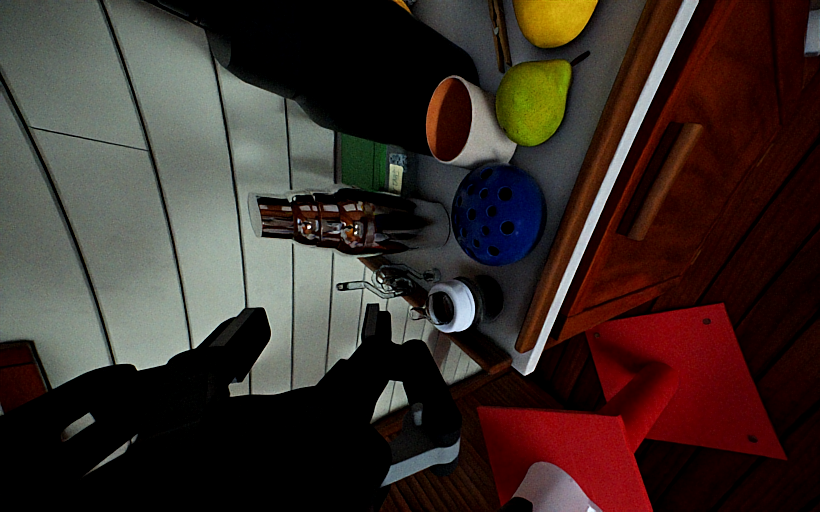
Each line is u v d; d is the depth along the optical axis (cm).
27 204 40.7
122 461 9.0
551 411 57.2
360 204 35.5
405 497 82.6
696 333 101.6
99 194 43.0
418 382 13.0
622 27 28.2
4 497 9.8
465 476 90.7
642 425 78.9
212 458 9.8
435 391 12.7
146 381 12.8
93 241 44.5
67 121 39.7
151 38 40.5
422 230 42.3
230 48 26.4
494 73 37.7
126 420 12.8
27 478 10.6
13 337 45.0
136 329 51.1
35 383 46.8
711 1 29.7
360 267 70.4
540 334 38.1
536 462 61.1
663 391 94.4
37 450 10.7
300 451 9.7
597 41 29.6
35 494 10.8
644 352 112.9
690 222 67.1
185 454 9.1
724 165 61.8
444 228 45.4
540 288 33.5
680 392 107.3
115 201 43.9
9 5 36.0
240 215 52.0
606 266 44.7
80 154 41.0
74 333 47.6
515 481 66.1
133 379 12.6
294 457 9.6
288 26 25.6
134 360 52.8
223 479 9.4
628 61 25.3
